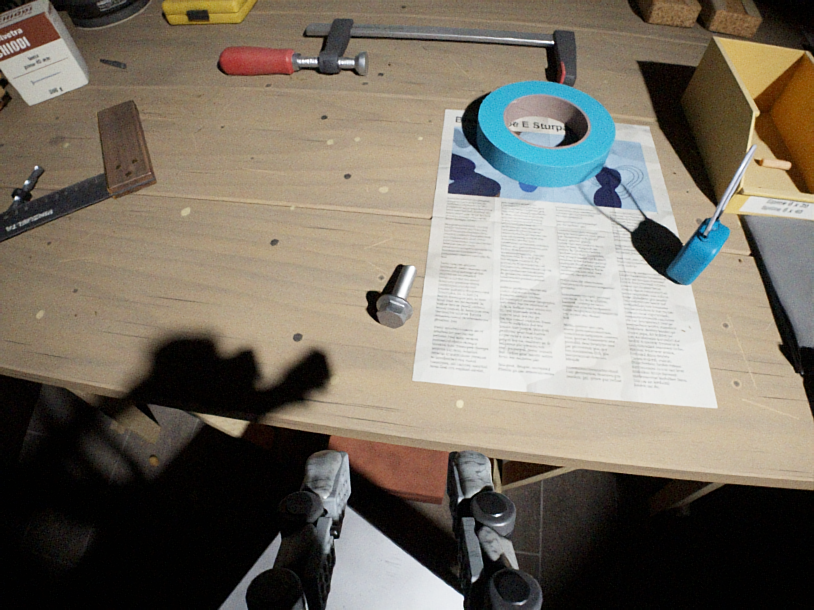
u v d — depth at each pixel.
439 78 0.479
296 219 0.377
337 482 0.131
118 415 0.853
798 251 0.344
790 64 0.397
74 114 0.470
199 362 0.311
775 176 0.394
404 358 0.310
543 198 0.383
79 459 1.051
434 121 0.440
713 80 0.391
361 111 0.451
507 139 0.387
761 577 0.886
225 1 0.533
